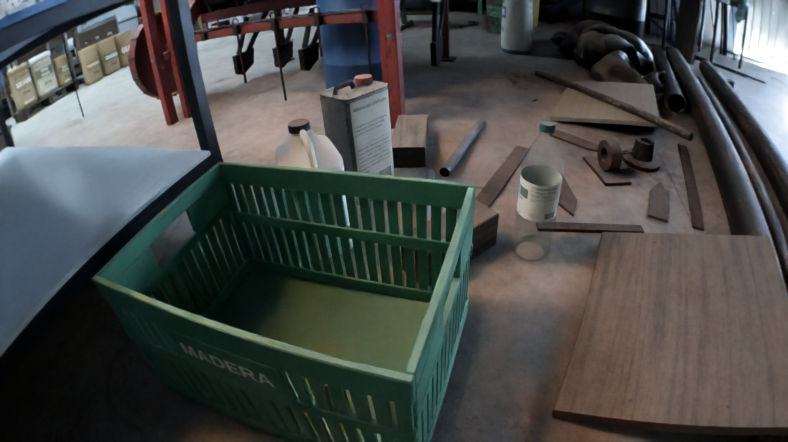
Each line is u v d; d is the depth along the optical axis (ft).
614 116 4.755
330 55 5.371
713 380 1.634
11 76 9.114
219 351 1.496
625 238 2.912
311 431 1.731
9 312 1.668
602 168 3.995
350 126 3.295
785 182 3.184
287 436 1.878
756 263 2.115
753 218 2.584
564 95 5.821
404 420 1.372
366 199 2.320
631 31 8.861
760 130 4.230
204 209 2.411
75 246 2.193
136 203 2.574
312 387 1.424
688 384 1.697
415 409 1.357
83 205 2.645
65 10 1.551
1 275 1.959
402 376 1.214
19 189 3.157
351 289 2.791
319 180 2.326
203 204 2.396
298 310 2.652
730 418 1.403
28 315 1.663
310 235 2.624
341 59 5.311
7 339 1.495
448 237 2.306
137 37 5.669
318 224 2.536
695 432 1.504
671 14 11.815
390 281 2.658
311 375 1.352
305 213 2.523
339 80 5.526
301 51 6.911
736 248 2.319
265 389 1.568
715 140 3.915
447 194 2.132
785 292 1.797
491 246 3.149
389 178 2.182
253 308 2.676
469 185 2.076
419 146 4.117
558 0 12.322
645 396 1.767
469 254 2.279
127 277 1.841
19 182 3.327
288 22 4.870
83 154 3.615
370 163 3.603
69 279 1.982
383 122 3.524
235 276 2.812
